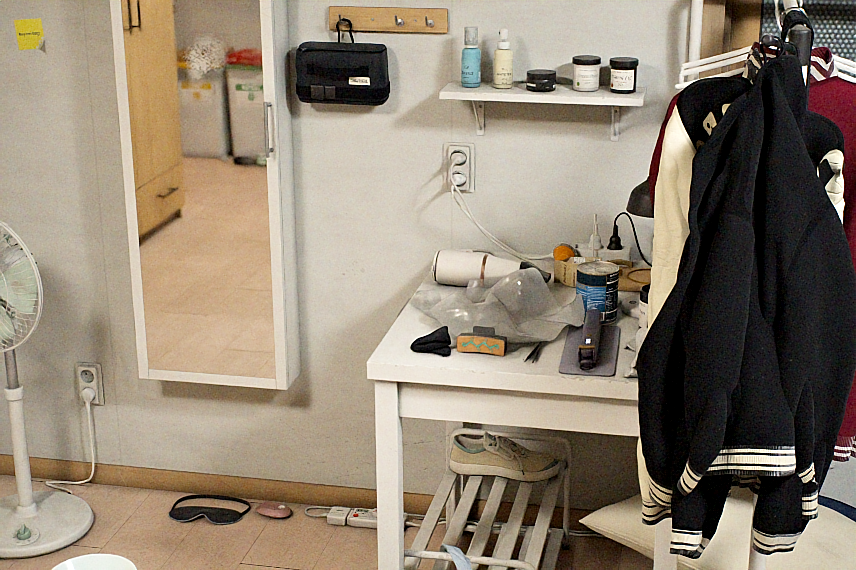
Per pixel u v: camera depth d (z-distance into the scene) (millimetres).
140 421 3724
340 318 3505
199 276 3413
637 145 3207
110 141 3483
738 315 2171
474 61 3130
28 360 3738
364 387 3552
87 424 3763
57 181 3550
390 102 3299
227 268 3390
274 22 3188
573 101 3055
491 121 3262
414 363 2636
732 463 2251
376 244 3421
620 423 2602
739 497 2969
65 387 3740
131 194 3379
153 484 3767
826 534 2809
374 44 3235
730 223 2154
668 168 2280
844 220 2556
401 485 2759
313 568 3368
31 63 3461
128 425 3736
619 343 2735
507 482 3274
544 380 2579
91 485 3797
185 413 3687
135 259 3433
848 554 2753
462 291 3044
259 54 3200
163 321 3474
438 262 3045
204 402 3664
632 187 3241
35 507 3537
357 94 3220
